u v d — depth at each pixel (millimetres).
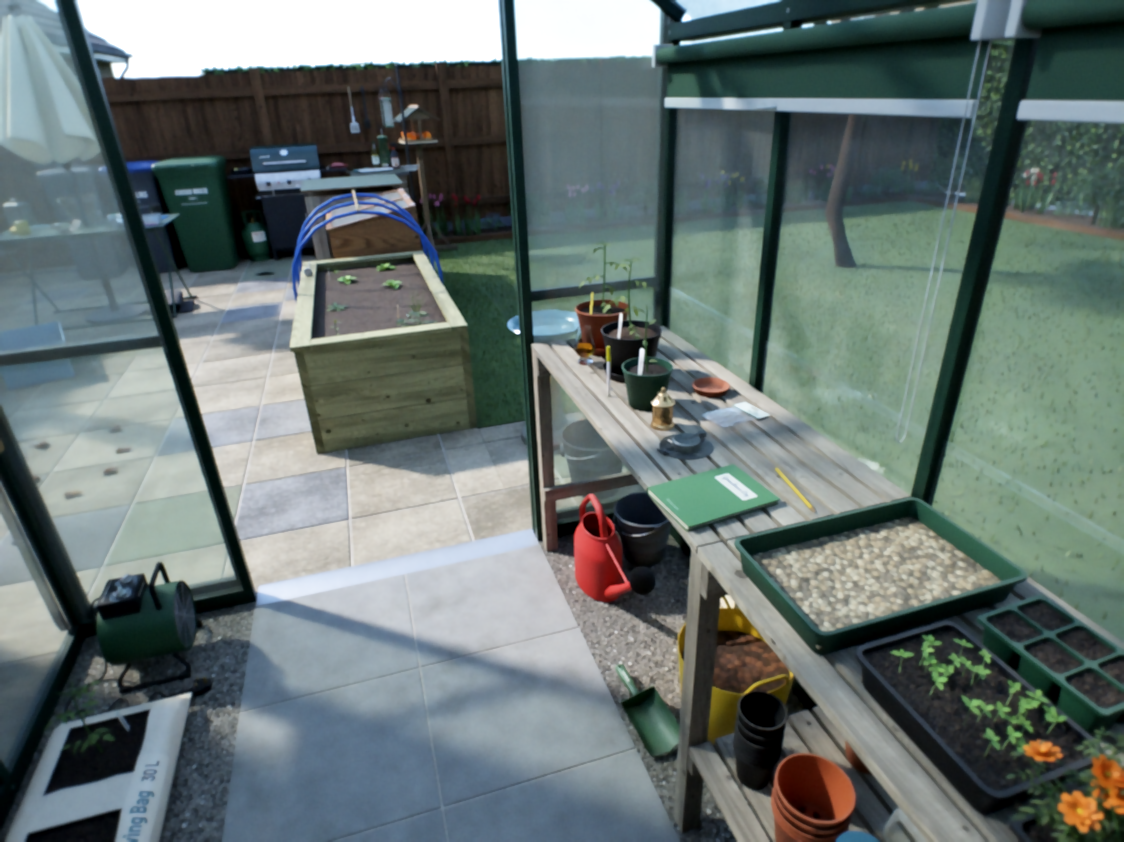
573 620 2262
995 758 789
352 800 1708
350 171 7708
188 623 2217
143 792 1639
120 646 1992
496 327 5082
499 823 1642
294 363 4554
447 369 3405
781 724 1278
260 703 1992
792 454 1565
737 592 1137
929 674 905
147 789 1649
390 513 2885
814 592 1097
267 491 3079
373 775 1769
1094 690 862
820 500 1385
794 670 992
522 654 2133
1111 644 923
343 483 3121
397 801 1702
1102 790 641
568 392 1930
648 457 1586
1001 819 774
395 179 6036
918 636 964
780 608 1076
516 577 2471
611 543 2277
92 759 1730
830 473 1469
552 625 2244
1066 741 806
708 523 1313
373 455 3354
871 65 1275
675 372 2011
